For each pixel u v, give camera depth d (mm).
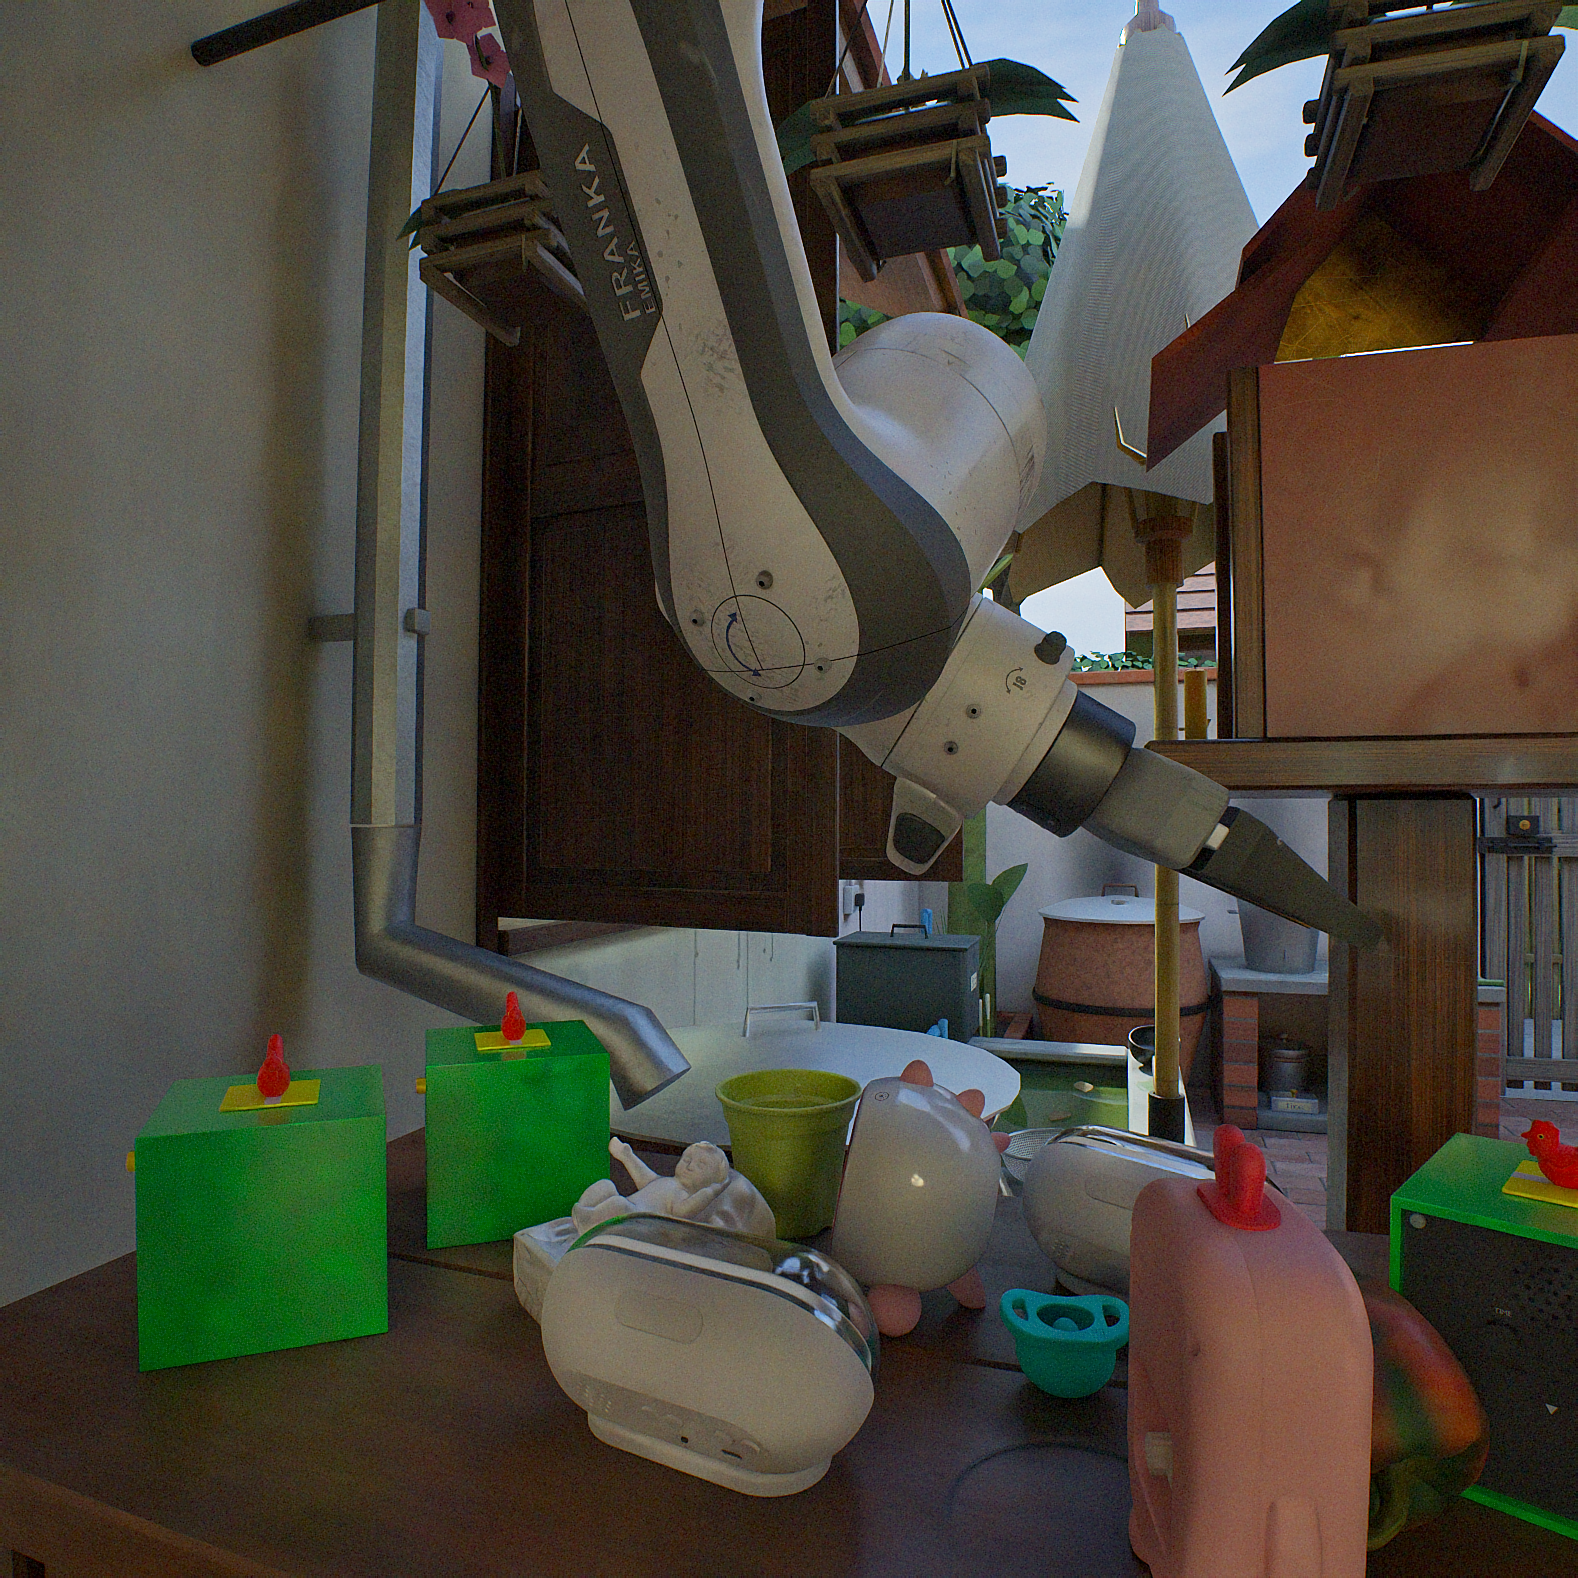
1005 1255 575
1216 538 907
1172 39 1529
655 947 1848
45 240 779
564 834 1337
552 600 1354
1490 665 713
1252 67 624
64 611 802
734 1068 1122
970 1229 478
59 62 782
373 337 1012
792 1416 347
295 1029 1036
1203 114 1487
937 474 296
